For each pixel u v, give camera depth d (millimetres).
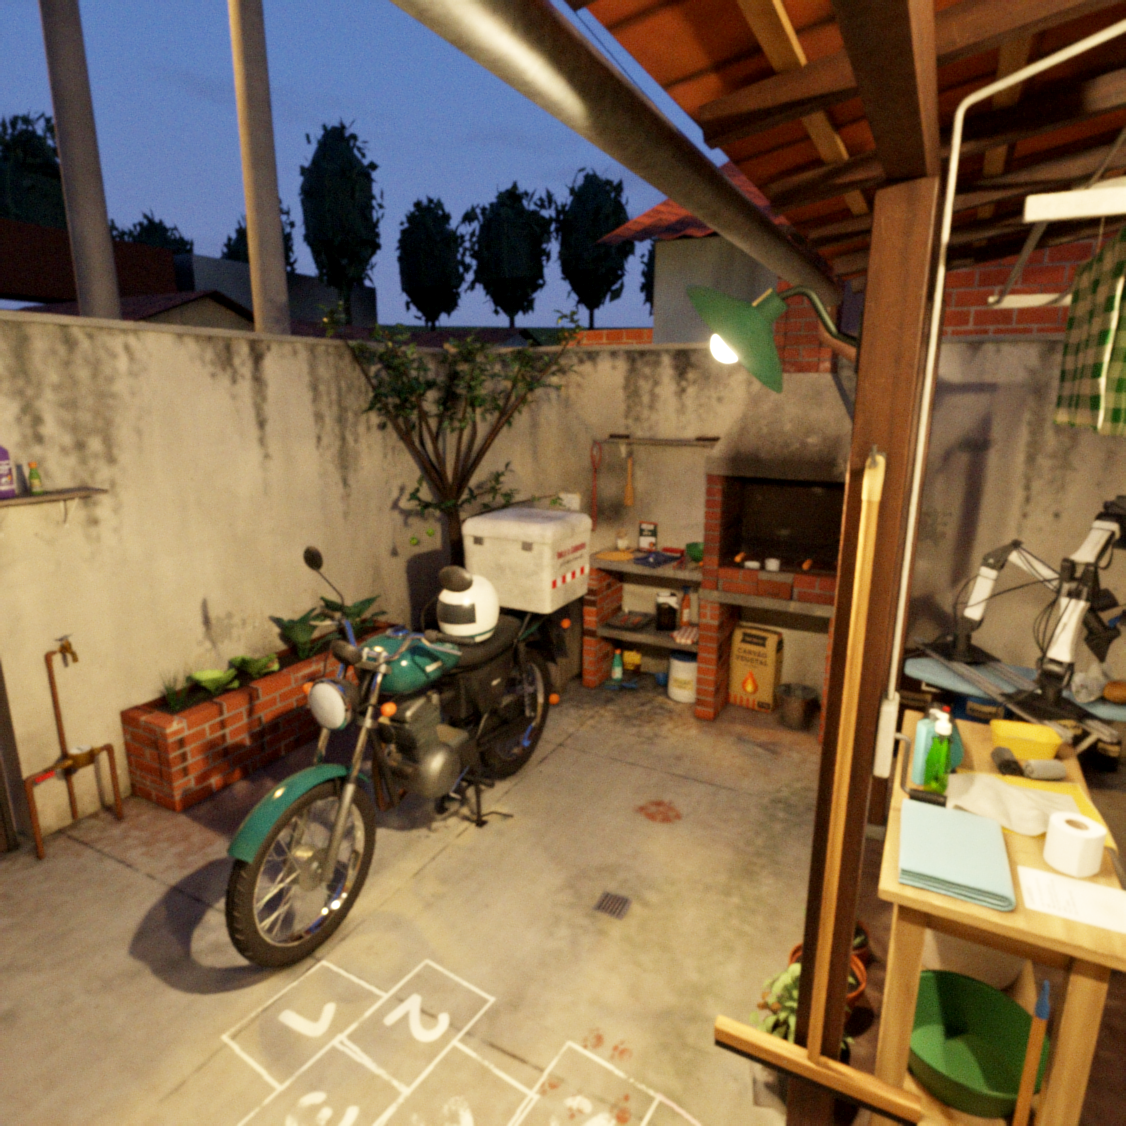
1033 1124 1668
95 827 3117
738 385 4218
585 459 4777
